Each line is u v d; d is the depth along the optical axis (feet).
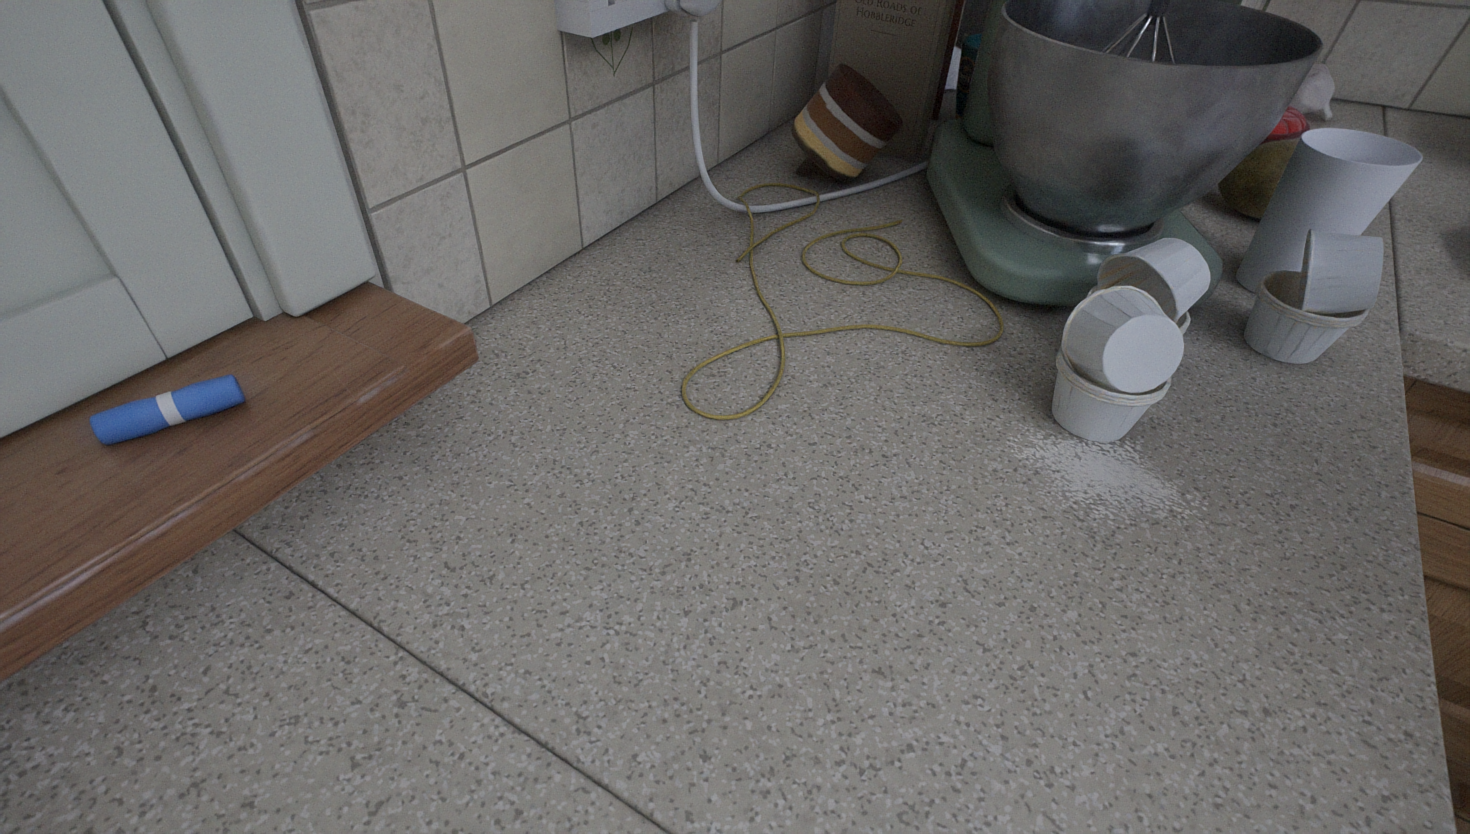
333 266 1.469
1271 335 1.847
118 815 1.017
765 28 2.549
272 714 1.122
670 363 1.785
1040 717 1.156
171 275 1.286
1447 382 2.016
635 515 1.433
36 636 1.002
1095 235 1.982
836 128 2.363
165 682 1.156
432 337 1.441
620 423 1.624
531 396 1.681
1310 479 1.563
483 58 1.616
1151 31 2.082
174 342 1.331
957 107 2.959
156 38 1.134
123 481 1.129
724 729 1.127
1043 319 1.978
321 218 1.410
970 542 1.409
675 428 1.617
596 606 1.280
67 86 1.084
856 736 1.125
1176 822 1.049
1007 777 1.086
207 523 1.143
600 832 1.015
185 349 1.352
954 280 2.089
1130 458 1.590
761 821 1.032
